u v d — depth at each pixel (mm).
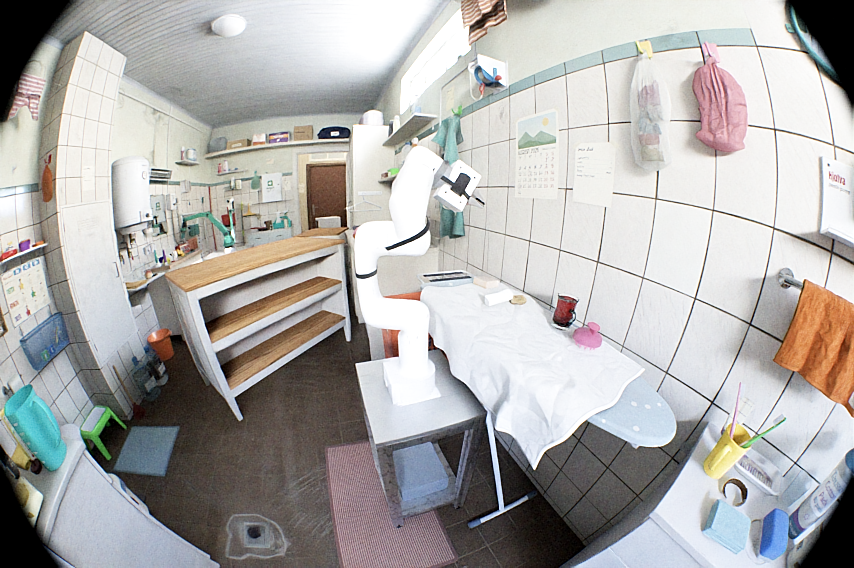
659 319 484
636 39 313
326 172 5401
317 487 930
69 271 485
